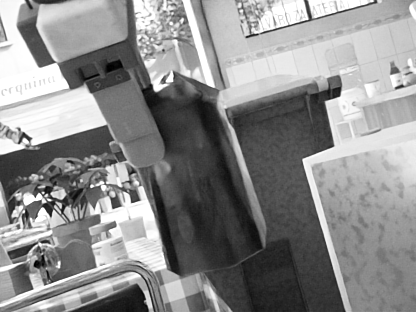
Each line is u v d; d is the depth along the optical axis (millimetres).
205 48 6583
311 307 2705
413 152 1927
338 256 2145
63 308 1564
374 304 2100
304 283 2698
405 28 7088
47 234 2636
